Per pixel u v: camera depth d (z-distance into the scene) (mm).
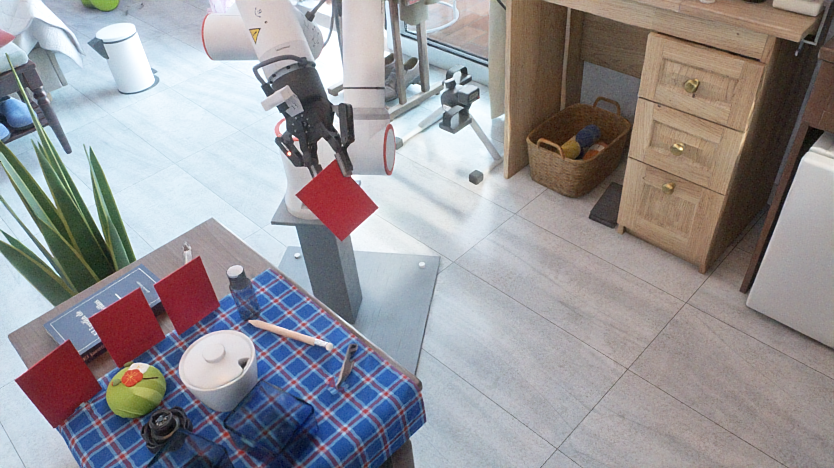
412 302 1829
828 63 1304
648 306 1768
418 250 2010
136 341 977
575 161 2019
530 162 2182
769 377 1567
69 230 1273
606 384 1589
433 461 1469
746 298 1762
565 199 2145
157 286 947
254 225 2165
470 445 1492
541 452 1465
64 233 1415
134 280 1088
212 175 2409
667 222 1823
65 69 3225
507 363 1660
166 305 974
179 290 981
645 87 1641
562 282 1861
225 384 856
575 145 2138
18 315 1926
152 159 2526
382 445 892
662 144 1697
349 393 910
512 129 2131
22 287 2019
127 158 2546
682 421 1496
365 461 876
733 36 1431
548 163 2108
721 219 1707
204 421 893
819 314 1557
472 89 2216
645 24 1570
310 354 969
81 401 924
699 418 1499
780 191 1543
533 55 2031
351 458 851
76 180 2455
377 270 1939
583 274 1878
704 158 1627
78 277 1316
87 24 3664
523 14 1900
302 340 981
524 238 2015
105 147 2622
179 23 3565
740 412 1502
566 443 1477
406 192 2240
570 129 2319
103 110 2864
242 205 2255
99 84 3066
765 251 1710
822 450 1415
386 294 1861
